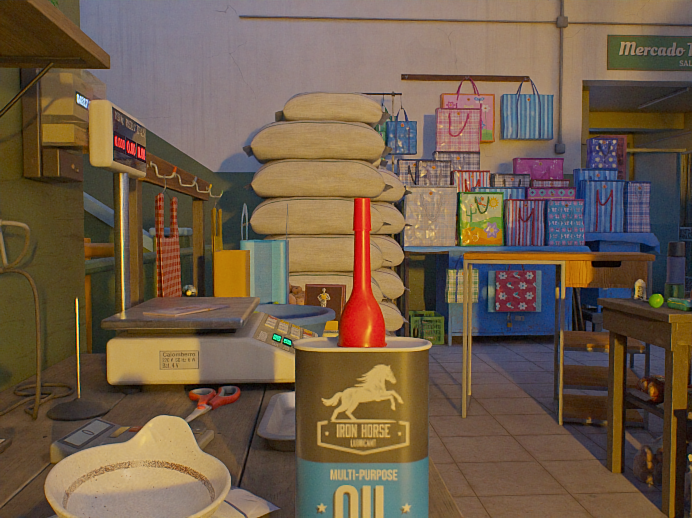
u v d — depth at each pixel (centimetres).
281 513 57.5
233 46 760.7
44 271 119.6
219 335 101.2
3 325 103.4
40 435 80.0
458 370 524.4
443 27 774.7
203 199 241.2
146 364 98.5
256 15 758.1
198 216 246.7
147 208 763.9
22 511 58.1
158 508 52.4
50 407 92.8
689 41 792.6
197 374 99.1
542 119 770.7
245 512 55.4
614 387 298.4
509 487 283.7
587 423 378.6
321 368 46.6
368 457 46.8
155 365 98.6
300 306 186.3
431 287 789.4
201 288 248.1
